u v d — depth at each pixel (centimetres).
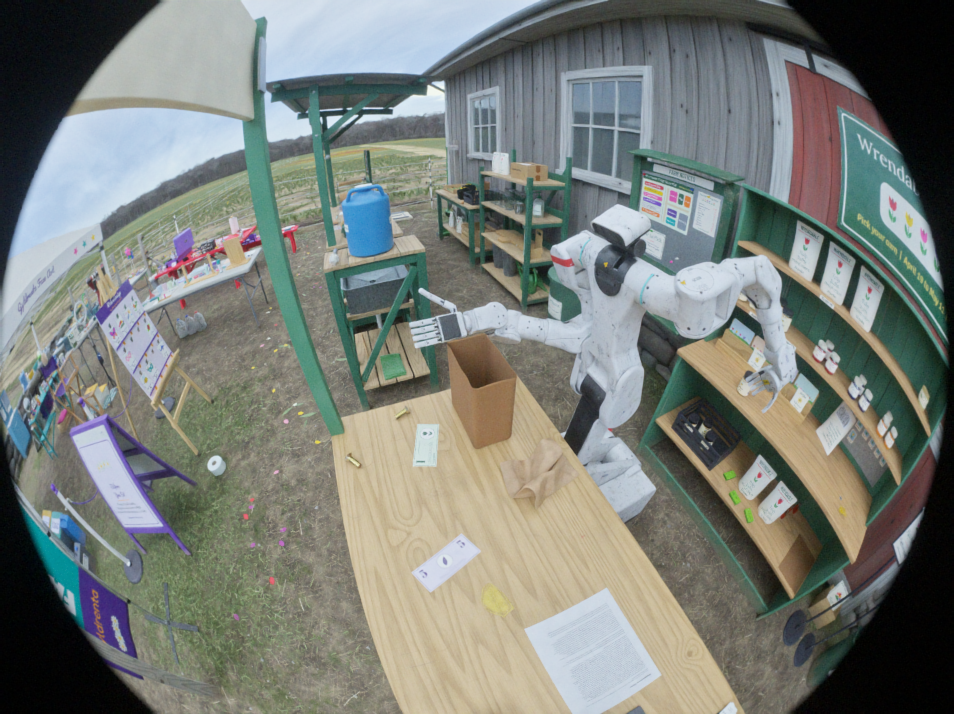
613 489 134.6
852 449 69.3
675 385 157.4
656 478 175.9
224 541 137.9
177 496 153.9
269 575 128.1
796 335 100.1
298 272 446.2
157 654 47.8
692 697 28.1
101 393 211.3
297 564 136.8
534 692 40.7
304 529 154.5
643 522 154.2
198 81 16.2
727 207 124.8
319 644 102.6
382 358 234.0
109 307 114.2
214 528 143.1
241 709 50.4
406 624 54.7
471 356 100.0
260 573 127.8
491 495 81.9
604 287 81.2
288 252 534.4
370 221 156.5
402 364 231.0
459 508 79.1
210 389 244.6
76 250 116.4
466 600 59.8
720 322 63.5
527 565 66.2
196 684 42.3
